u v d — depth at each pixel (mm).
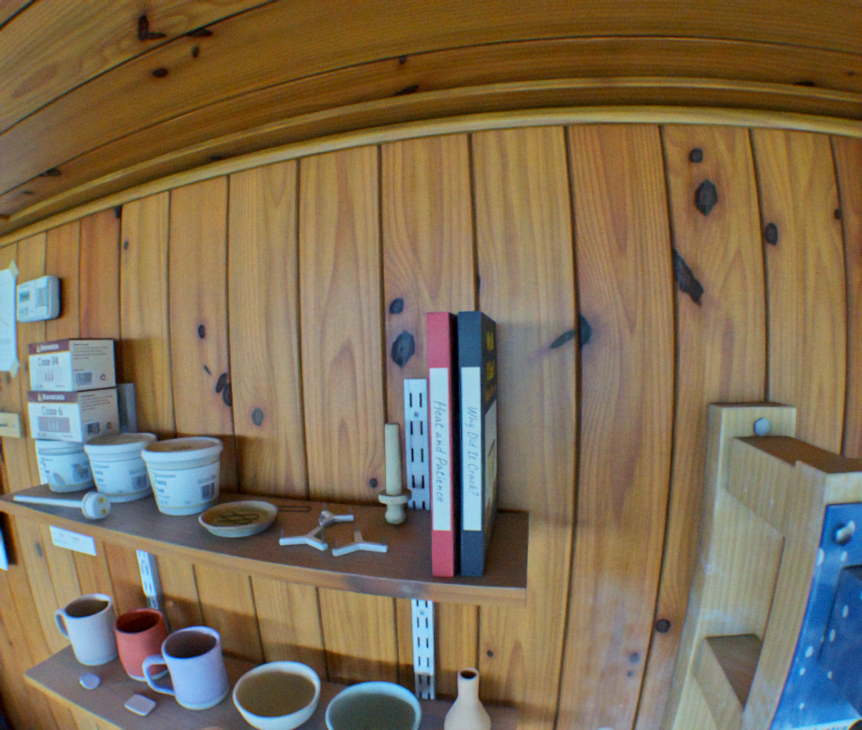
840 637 215
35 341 708
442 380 348
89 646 558
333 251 548
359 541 426
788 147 406
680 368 464
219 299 593
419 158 512
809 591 239
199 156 553
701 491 468
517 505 521
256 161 555
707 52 343
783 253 422
